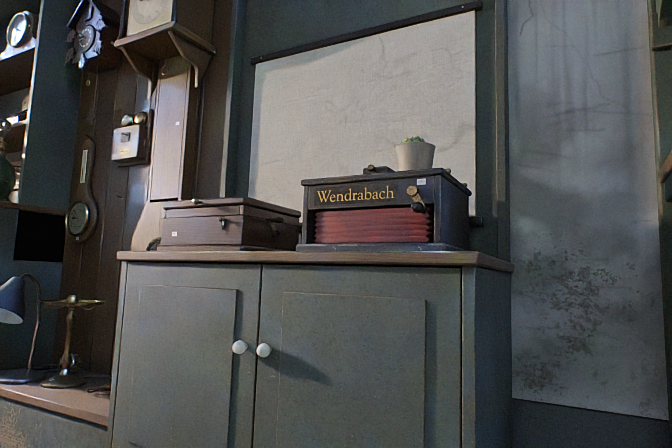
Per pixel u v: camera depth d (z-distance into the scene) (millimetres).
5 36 2528
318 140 1431
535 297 1121
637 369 1005
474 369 761
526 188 1162
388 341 834
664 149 973
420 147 1010
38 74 1898
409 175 933
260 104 1564
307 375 905
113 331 1750
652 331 1001
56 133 1956
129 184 1811
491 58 1214
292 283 953
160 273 1145
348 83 1404
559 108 1148
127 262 1210
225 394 996
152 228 1622
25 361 1823
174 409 1061
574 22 1156
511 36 1227
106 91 1961
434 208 905
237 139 1607
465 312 779
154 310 1133
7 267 1776
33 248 1861
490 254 1153
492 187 1171
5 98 2442
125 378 1158
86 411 1276
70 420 1318
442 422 774
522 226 1155
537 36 1195
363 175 983
